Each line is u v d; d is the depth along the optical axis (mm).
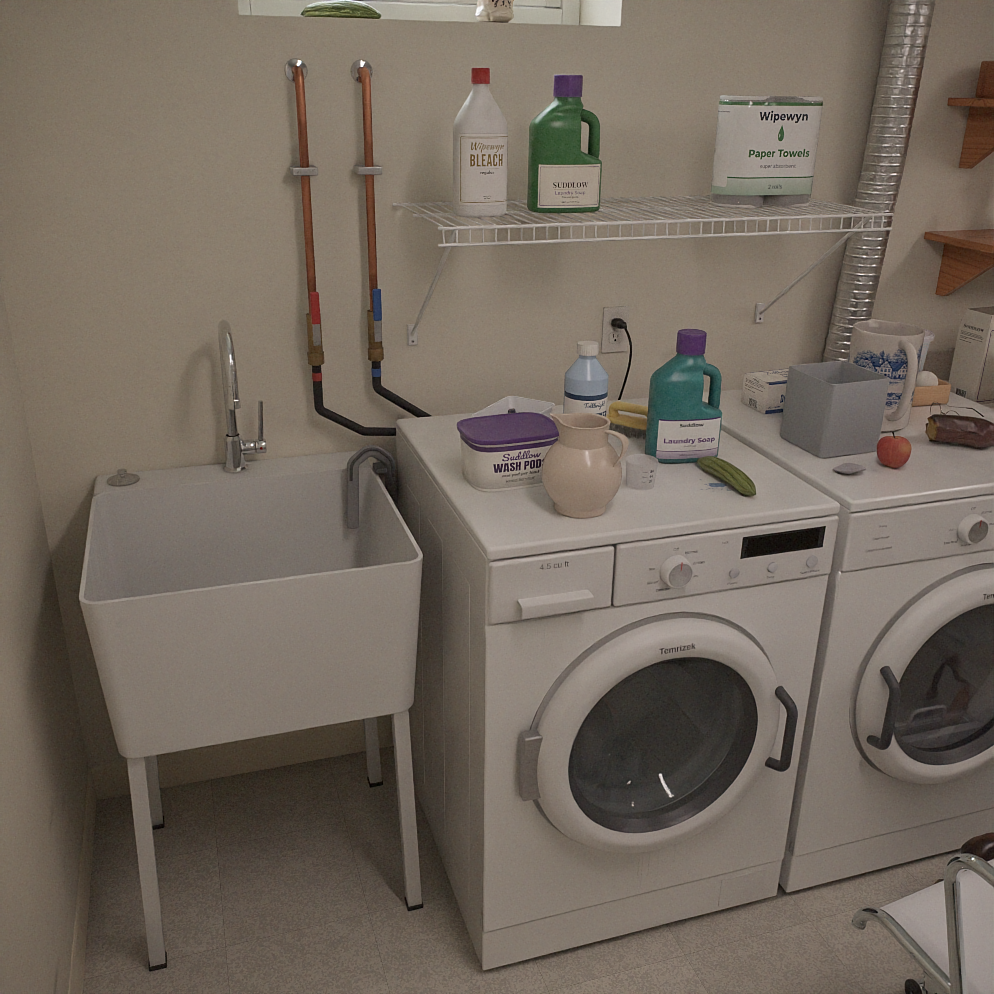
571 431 1702
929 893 1653
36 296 2031
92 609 1670
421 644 2241
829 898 2229
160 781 2536
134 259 2062
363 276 2221
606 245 2371
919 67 2326
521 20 2350
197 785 2556
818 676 2006
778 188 2135
